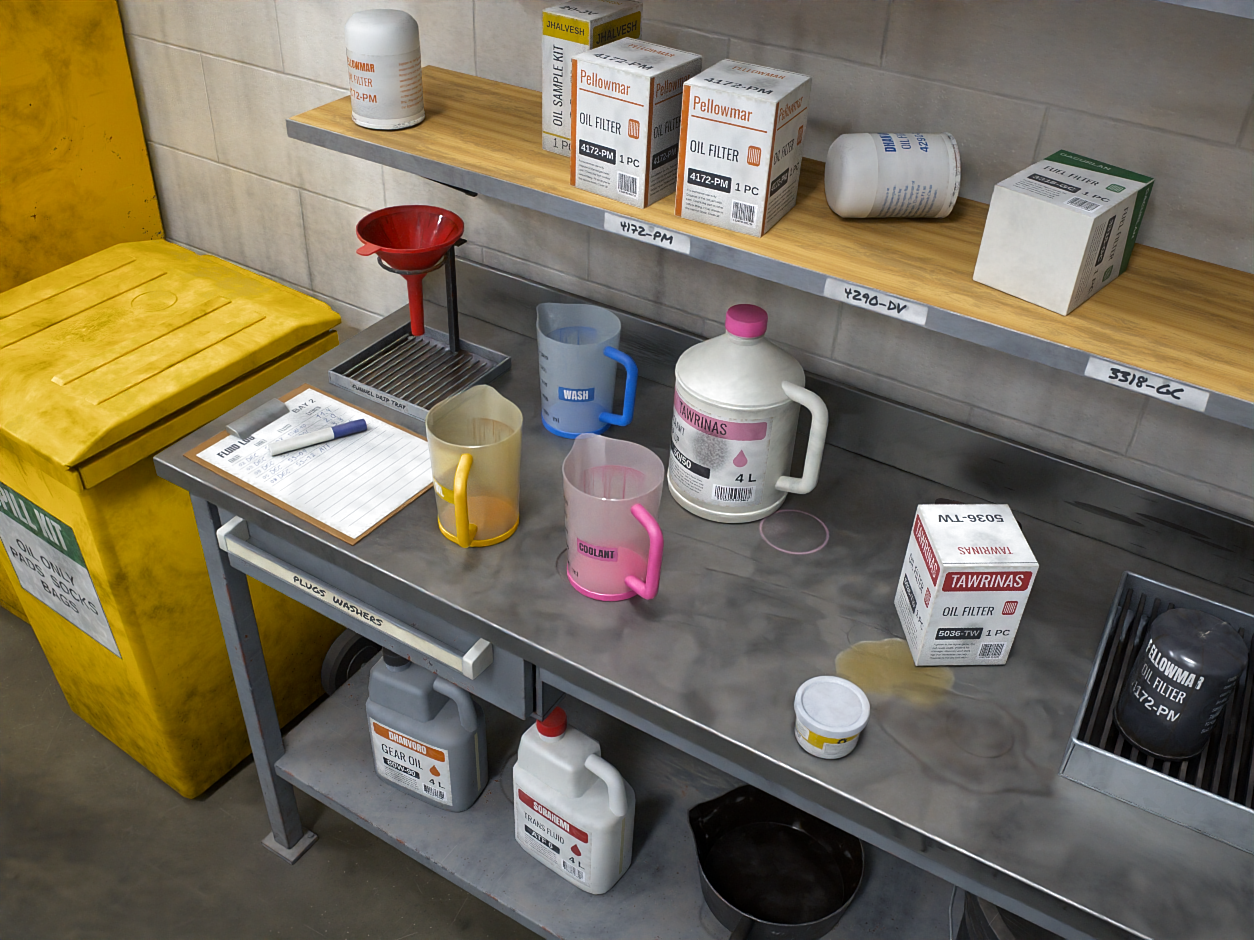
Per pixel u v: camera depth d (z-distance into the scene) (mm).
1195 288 1178
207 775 2117
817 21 1354
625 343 1726
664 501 1498
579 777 1646
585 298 1732
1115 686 1217
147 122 2120
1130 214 1127
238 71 1922
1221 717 1222
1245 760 1174
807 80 1204
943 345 1481
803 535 1453
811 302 1555
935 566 1206
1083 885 1052
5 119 1862
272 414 1603
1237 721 1218
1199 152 1202
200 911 1964
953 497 1531
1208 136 1190
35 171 1942
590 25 1285
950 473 1535
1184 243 1257
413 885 2026
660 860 1804
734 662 1269
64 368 1700
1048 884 1052
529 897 1741
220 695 2055
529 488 1509
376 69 1393
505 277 1789
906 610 1305
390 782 1887
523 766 1704
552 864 1764
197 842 2076
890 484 1549
